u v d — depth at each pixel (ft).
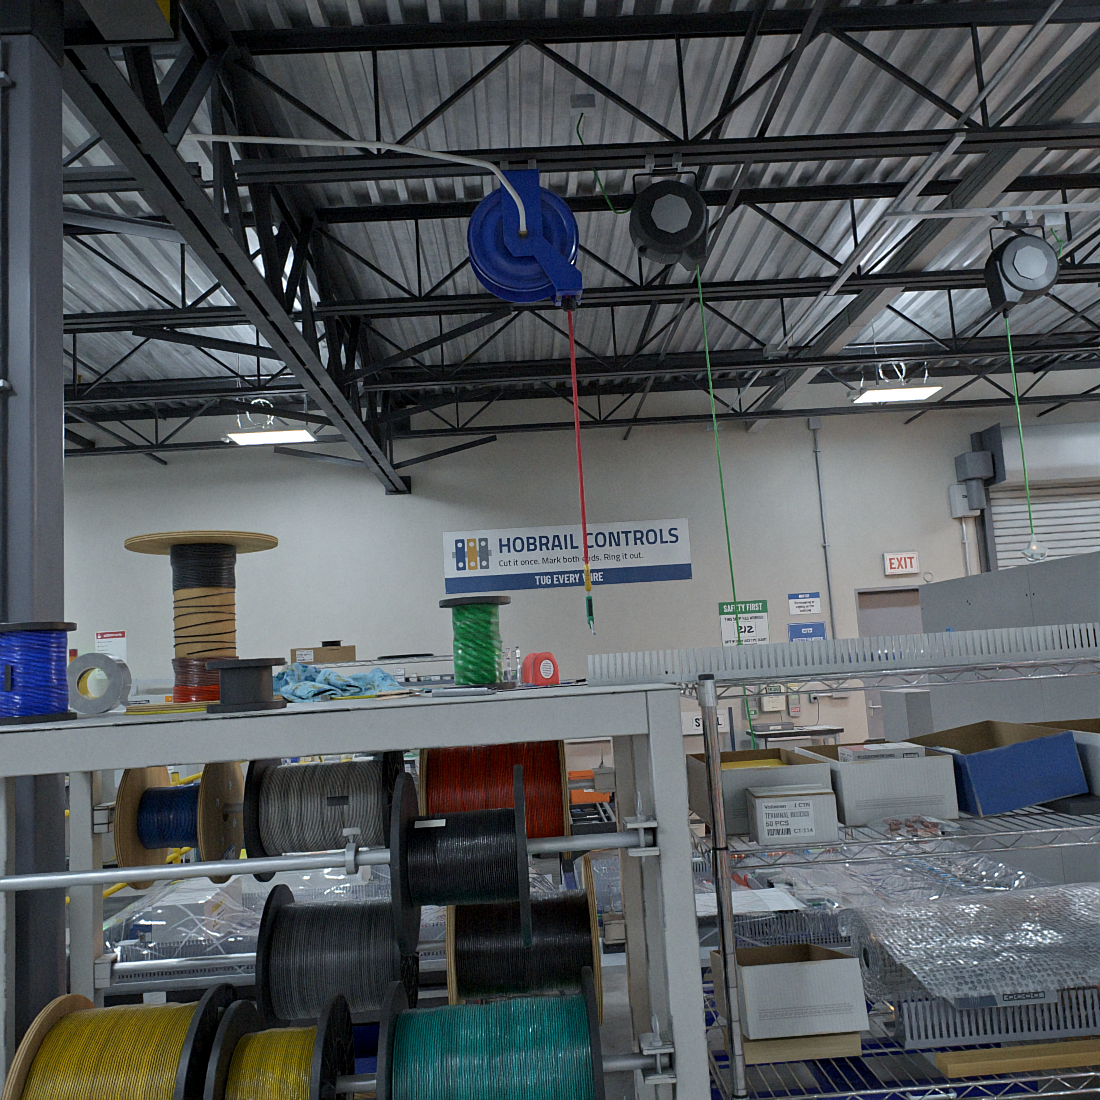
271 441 24.471
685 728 27.974
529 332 24.309
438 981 10.360
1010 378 29.800
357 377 18.316
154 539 5.518
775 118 15.167
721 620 28.625
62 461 7.001
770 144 12.213
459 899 4.404
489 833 4.418
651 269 20.532
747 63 13.629
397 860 4.158
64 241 17.515
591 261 19.890
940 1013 5.283
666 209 11.969
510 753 6.499
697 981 4.454
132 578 28.255
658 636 28.523
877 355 22.025
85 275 19.296
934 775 5.409
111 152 14.882
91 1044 4.212
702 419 26.558
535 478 28.974
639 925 6.534
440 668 28.218
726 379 29.186
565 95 14.187
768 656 5.328
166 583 28.268
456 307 17.088
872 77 14.141
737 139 12.314
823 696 28.461
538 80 13.778
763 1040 5.212
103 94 8.802
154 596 28.213
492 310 21.874
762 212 17.303
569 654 28.380
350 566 28.491
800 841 4.977
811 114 15.118
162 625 28.121
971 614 16.240
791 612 28.721
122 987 9.946
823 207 18.123
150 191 10.382
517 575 28.596
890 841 4.944
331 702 5.520
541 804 6.322
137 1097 4.042
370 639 28.256
